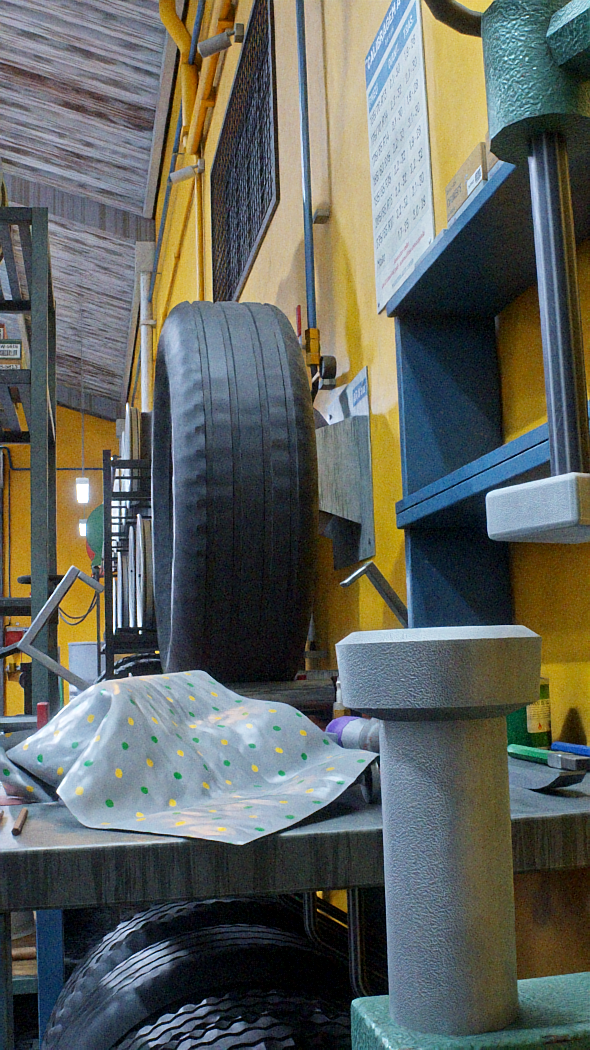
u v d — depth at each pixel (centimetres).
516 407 136.2
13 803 86.2
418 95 172.6
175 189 656.4
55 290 1116.1
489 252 118.5
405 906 34.6
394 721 35.5
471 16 75.6
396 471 189.9
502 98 67.3
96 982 157.9
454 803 34.3
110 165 810.3
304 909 118.9
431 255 122.0
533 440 94.6
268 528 132.2
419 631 34.1
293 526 132.8
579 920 118.9
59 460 1560.7
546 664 127.9
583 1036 33.2
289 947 145.6
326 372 223.7
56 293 1124.7
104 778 76.1
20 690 1509.8
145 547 330.0
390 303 138.8
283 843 68.7
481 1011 33.5
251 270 354.1
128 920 172.0
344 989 142.0
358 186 213.8
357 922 97.7
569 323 66.3
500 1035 33.2
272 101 304.6
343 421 214.6
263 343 139.6
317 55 250.0
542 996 36.8
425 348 139.3
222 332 141.0
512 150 70.3
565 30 64.3
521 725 115.2
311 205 240.8
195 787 80.6
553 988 37.6
